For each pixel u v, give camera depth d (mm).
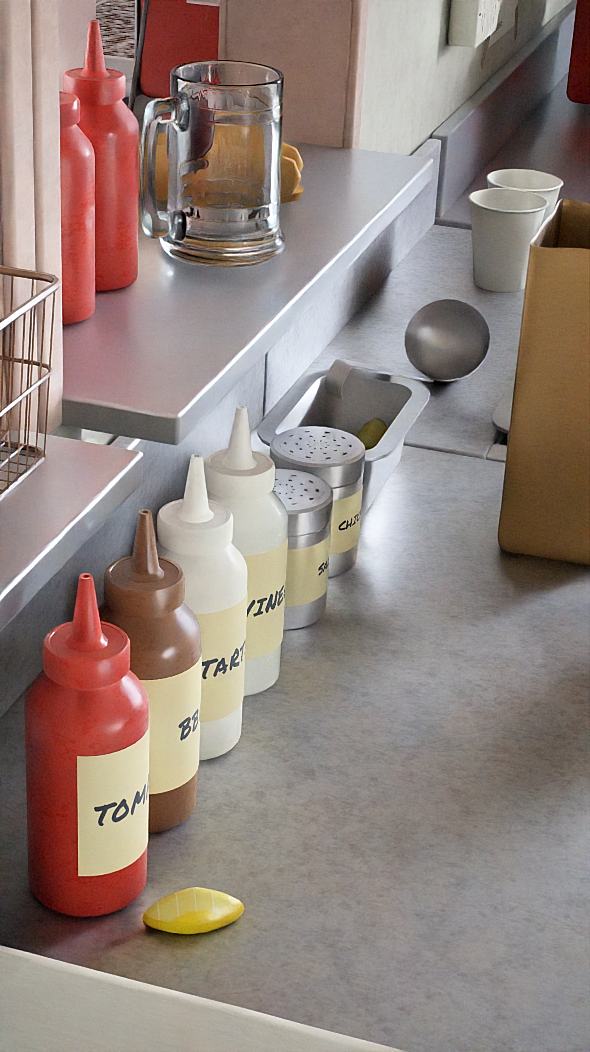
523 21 2510
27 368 1039
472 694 1163
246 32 1689
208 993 898
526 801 1059
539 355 1272
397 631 1232
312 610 1227
